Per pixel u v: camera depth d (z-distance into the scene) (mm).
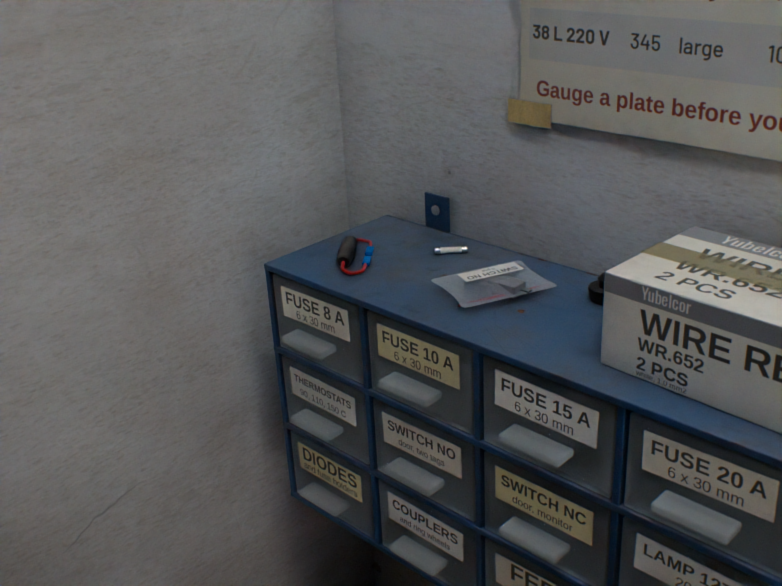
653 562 635
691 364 591
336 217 988
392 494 828
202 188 856
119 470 873
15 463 794
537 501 697
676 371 602
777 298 568
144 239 826
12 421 781
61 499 836
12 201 731
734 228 689
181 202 844
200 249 873
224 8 822
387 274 808
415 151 896
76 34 732
